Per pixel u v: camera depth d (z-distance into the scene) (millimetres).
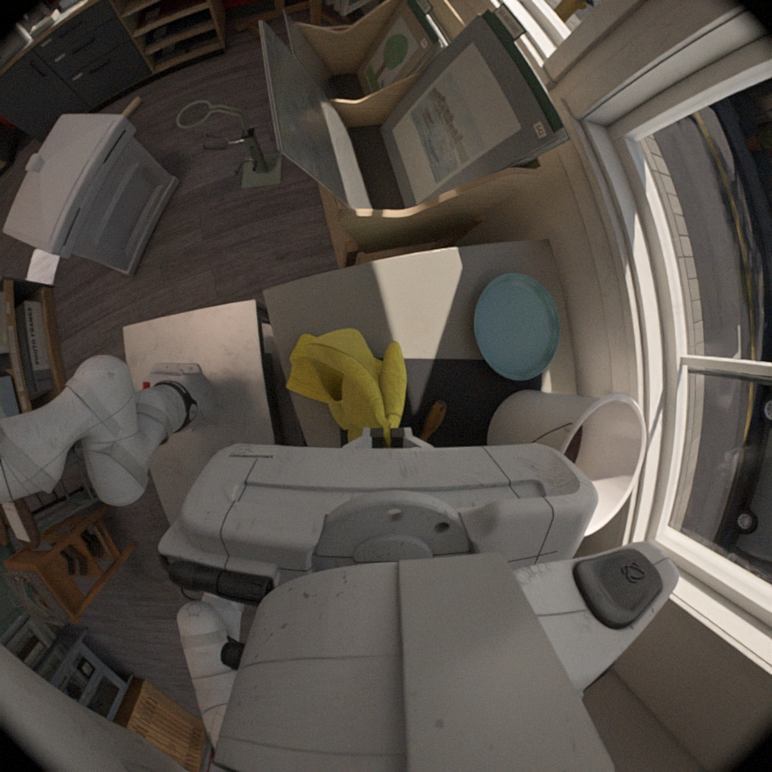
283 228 1175
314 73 483
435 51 426
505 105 386
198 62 846
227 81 938
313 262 1225
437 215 632
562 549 95
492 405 634
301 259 1213
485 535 90
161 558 82
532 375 614
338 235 1084
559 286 633
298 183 1151
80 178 472
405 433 195
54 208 448
